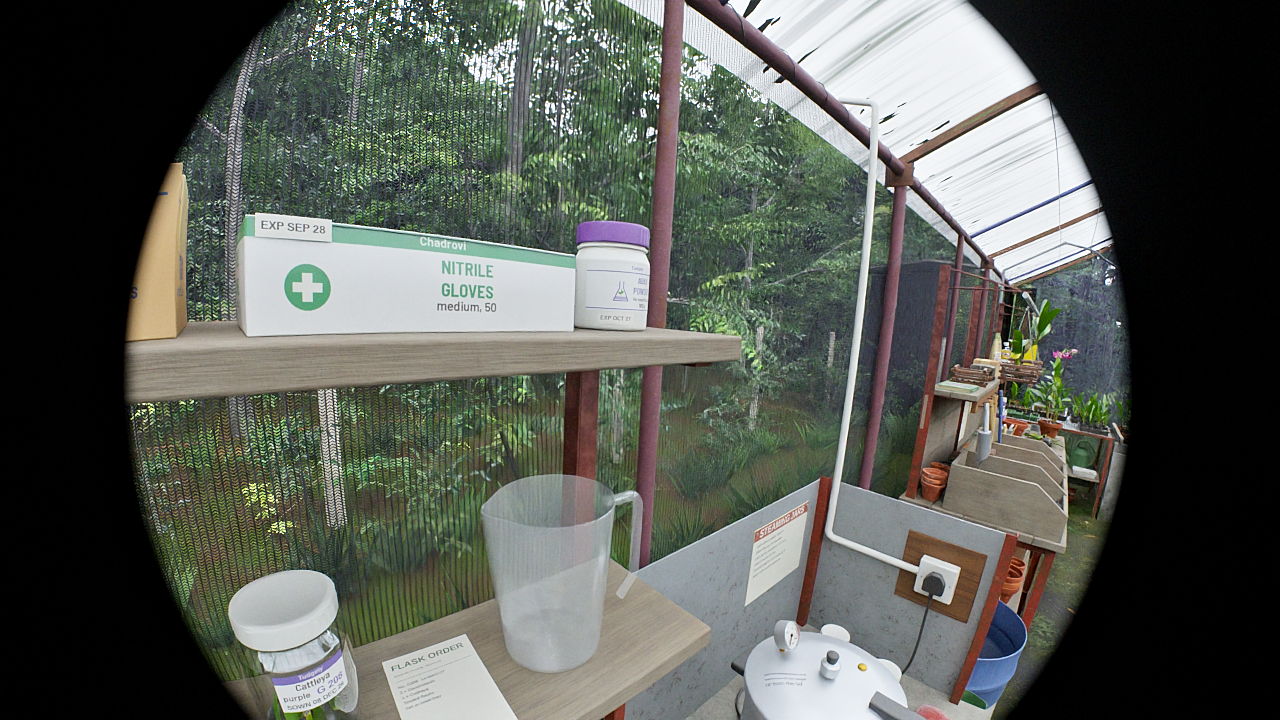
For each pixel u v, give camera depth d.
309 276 0.197
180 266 0.192
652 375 0.733
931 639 0.970
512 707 0.333
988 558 0.878
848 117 1.066
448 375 0.223
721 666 0.966
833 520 1.144
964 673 0.886
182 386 0.148
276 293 0.188
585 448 0.530
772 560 1.037
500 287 0.275
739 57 0.820
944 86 1.092
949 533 0.942
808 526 1.157
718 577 0.882
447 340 0.221
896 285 1.484
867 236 1.022
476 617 0.437
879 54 0.946
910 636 1.009
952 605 0.930
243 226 0.177
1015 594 1.967
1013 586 1.831
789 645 0.689
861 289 1.044
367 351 0.195
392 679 0.345
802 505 1.100
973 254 2.964
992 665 1.134
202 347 0.152
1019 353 1.549
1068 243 2.903
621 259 0.357
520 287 0.285
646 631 0.435
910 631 1.009
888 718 0.559
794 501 1.068
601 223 0.354
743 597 0.973
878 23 0.848
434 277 0.243
